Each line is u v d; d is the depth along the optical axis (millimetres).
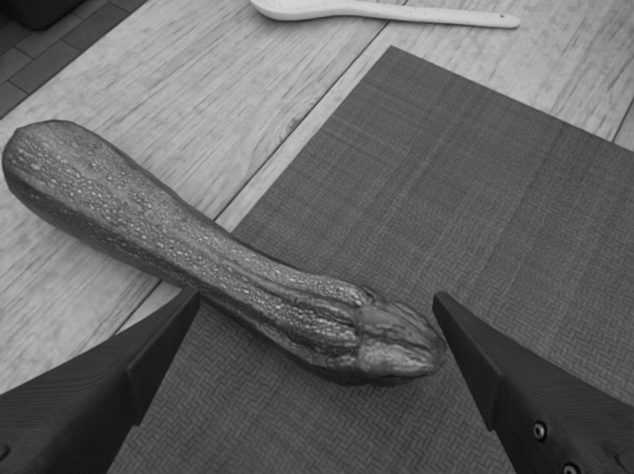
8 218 171
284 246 160
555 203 164
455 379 138
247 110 191
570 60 197
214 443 132
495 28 208
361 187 170
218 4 222
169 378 141
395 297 150
